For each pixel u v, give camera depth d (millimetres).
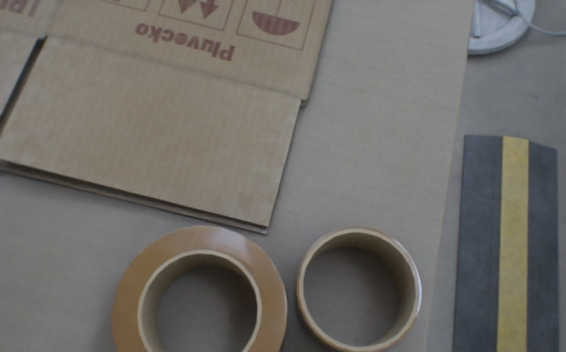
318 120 432
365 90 443
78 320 373
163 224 399
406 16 469
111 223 398
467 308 1209
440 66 453
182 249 345
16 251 389
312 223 402
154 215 401
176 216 401
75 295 379
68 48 429
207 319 376
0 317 373
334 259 394
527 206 1275
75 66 424
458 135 1369
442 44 461
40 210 400
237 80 431
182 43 438
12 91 414
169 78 426
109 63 427
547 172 1327
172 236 347
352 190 412
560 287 1243
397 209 408
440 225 405
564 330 1210
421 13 471
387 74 449
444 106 440
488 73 1435
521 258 1230
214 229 350
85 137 404
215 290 383
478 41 1424
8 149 396
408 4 474
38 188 405
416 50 458
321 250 379
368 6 472
